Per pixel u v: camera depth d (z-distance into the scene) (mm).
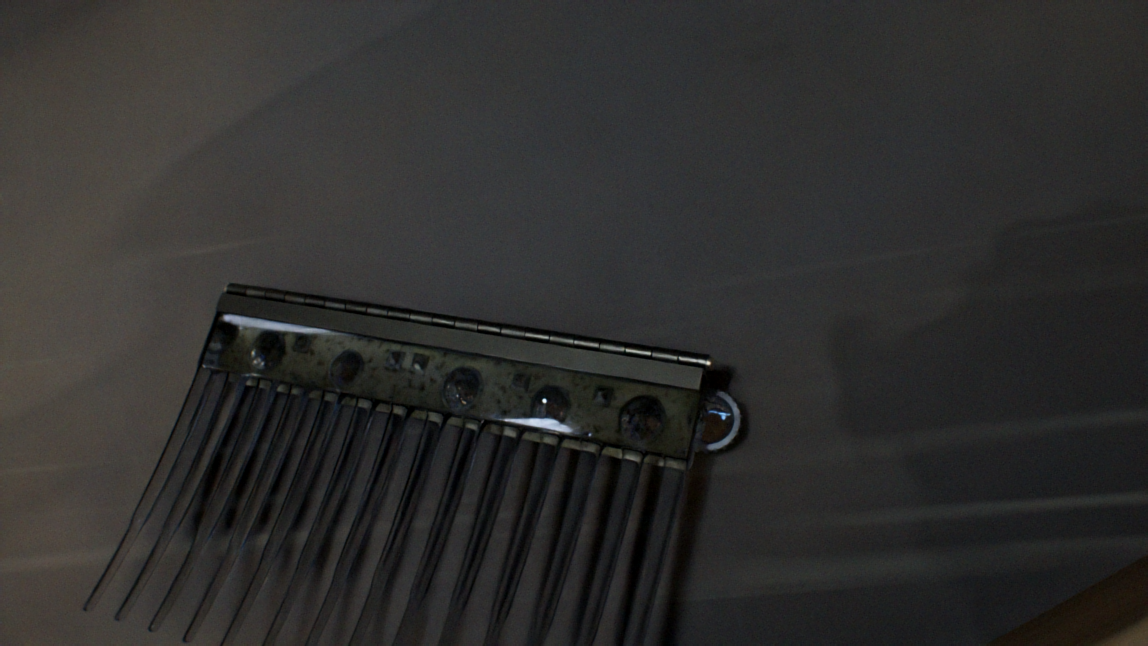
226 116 149
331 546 118
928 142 115
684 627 103
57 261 148
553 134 131
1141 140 108
